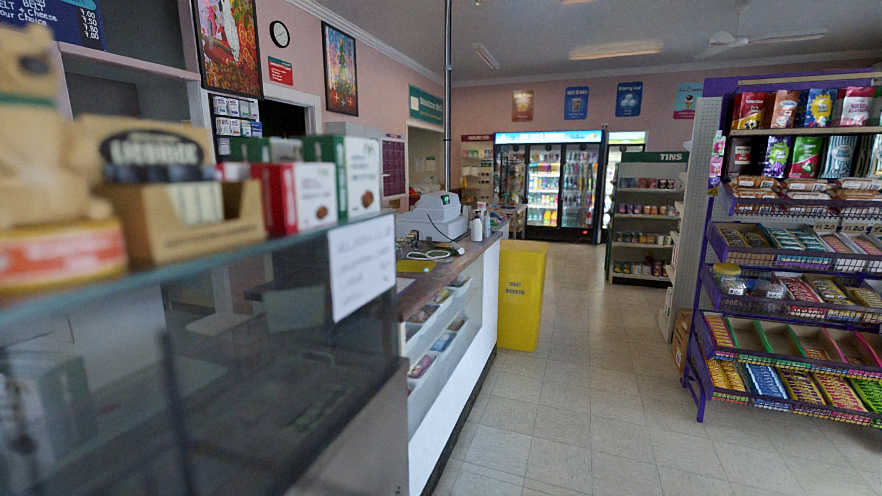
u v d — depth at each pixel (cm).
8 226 42.8
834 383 202.7
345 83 471.7
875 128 183.9
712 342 217.6
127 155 59.1
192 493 40.4
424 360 189.7
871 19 453.7
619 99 704.3
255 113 340.2
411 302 137.7
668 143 691.7
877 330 213.0
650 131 697.6
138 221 53.3
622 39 525.9
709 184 210.9
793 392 200.7
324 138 89.4
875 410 187.5
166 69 272.4
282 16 372.4
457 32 496.9
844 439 207.7
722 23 466.1
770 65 622.8
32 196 44.3
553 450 200.0
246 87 336.4
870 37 518.8
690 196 294.4
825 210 184.8
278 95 372.5
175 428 38.5
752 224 218.3
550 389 254.0
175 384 37.8
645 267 461.6
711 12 432.0
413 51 580.9
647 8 420.6
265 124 607.0
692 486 177.7
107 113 329.8
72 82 306.0
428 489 169.1
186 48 295.7
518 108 766.9
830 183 210.9
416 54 596.9
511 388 255.2
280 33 368.7
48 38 46.8
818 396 197.1
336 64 452.5
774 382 207.7
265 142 98.8
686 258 303.4
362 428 103.1
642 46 548.0
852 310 187.3
